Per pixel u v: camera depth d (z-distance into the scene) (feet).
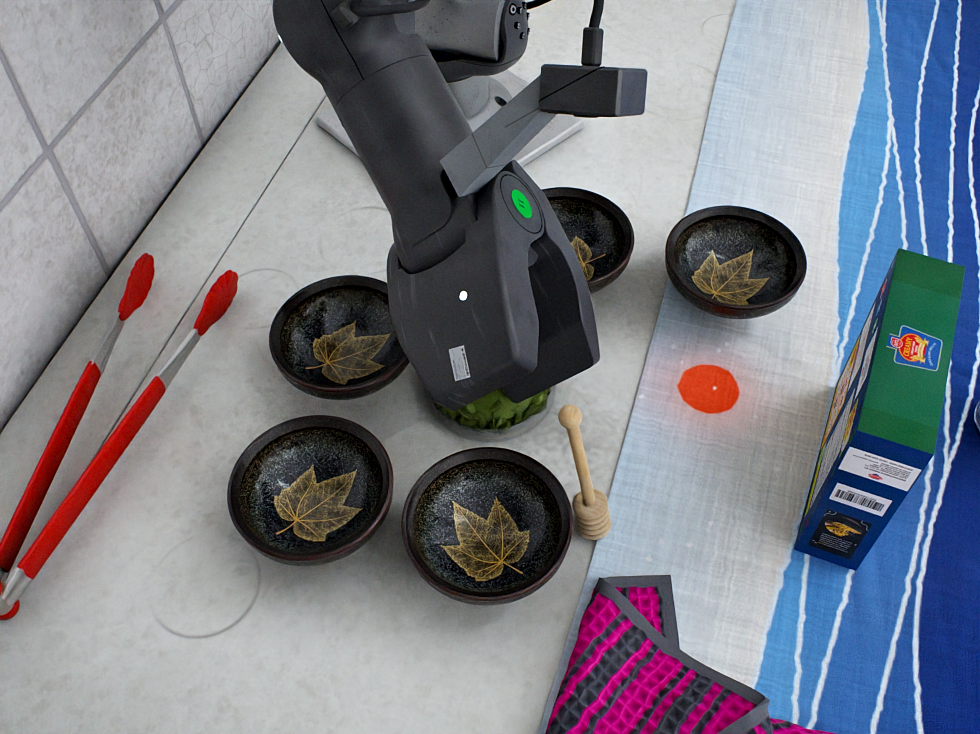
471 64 2.287
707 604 1.786
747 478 1.942
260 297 2.252
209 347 2.166
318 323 2.123
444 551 1.807
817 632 1.749
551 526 1.806
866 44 2.797
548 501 1.825
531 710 1.679
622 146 2.547
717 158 2.507
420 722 1.669
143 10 2.197
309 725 1.668
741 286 2.199
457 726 1.664
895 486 1.571
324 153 2.547
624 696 1.645
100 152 2.175
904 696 1.676
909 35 2.825
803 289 2.237
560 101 1.539
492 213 1.685
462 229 1.724
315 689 1.706
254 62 2.754
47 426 2.045
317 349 2.103
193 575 1.838
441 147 1.742
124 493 1.946
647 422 2.026
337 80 1.762
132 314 2.227
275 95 2.696
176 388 2.100
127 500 1.937
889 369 1.571
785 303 2.075
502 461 1.852
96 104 2.120
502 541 1.836
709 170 2.481
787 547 1.850
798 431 2.007
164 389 2.056
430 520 1.825
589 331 1.837
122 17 2.130
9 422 2.053
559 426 2.029
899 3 2.925
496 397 2.009
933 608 1.772
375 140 1.757
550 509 1.820
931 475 1.939
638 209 2.406
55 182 2.049
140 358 2.151
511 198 1.755
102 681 1.716
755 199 2.416
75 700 1.696
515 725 1.664
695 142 2.553
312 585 1.824
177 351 2.075
